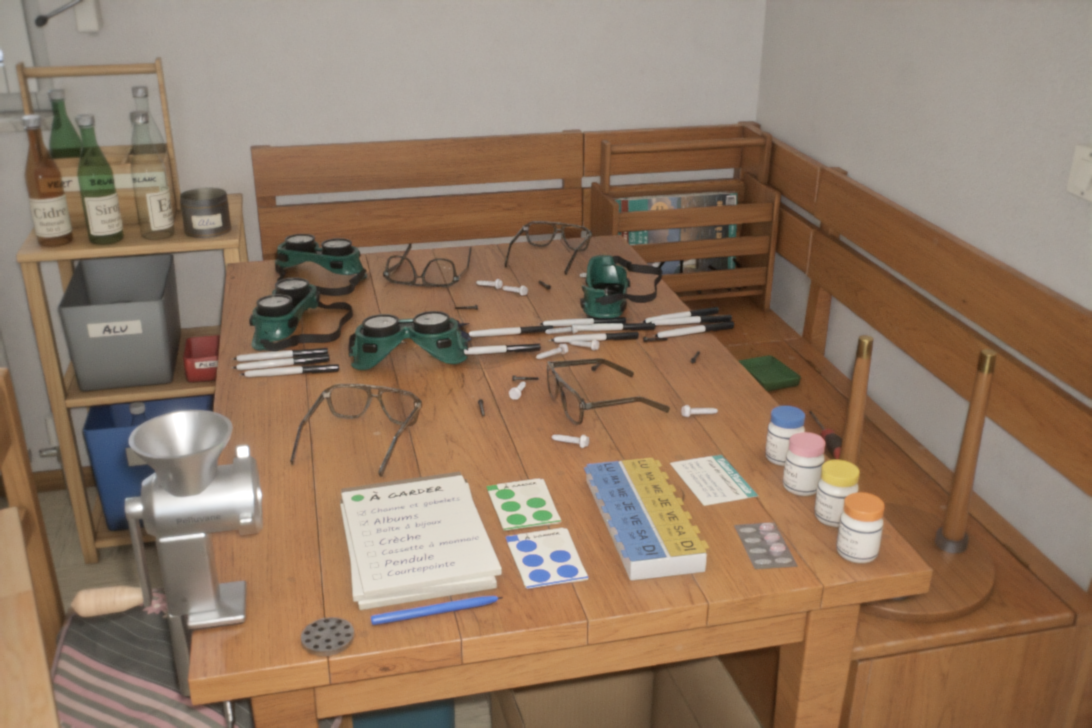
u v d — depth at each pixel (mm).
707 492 1342
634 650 1226
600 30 2570
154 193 2172
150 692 1385
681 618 1145
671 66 2647
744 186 2666
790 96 2554
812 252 2406
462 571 1153
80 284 2445
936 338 1961
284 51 2427
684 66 2655
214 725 1336
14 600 859
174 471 1015
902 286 2073
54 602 1537
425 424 1501
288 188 2502
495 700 1668
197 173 2495
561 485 1357
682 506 1314
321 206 2544
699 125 2691
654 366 1674
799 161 2418
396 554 1181
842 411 2161
